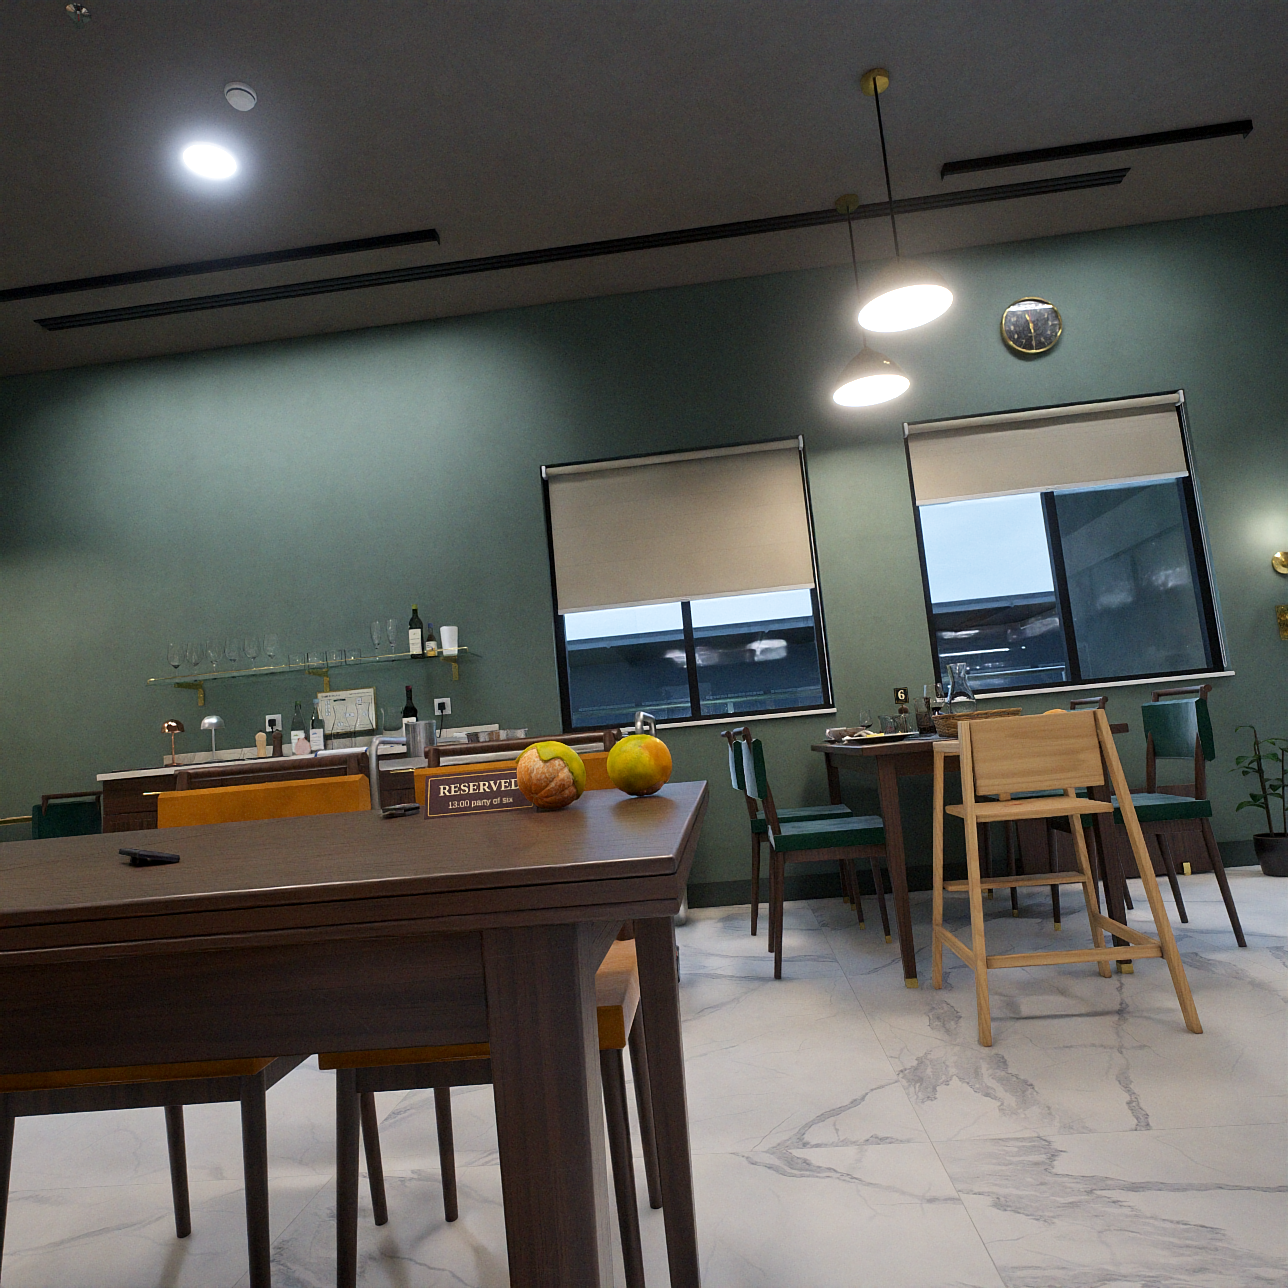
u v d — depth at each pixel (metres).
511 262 4.287
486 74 3.106
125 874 0.600
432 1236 1.503
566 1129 0.473
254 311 4.521
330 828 0.925
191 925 0.450
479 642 4.541
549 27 2.931
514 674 4.505
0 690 4.756
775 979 2.902
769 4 2.919
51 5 2.682
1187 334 4.380
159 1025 0.515
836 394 3.934
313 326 4.724
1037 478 4.408
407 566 4.621
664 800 0.880
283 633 4.644
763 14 2.957
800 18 2.988
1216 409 4.327
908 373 4.488
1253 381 4.326
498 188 3.728
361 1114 1.551
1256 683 4.172
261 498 4.738
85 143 3.258
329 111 3.211
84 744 4.678
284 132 3.295
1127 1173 1.501
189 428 4.822
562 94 3.232
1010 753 2.311
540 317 4.705
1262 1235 1.295
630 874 0.432
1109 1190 1.453
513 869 0.438
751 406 4.545
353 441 4.725
